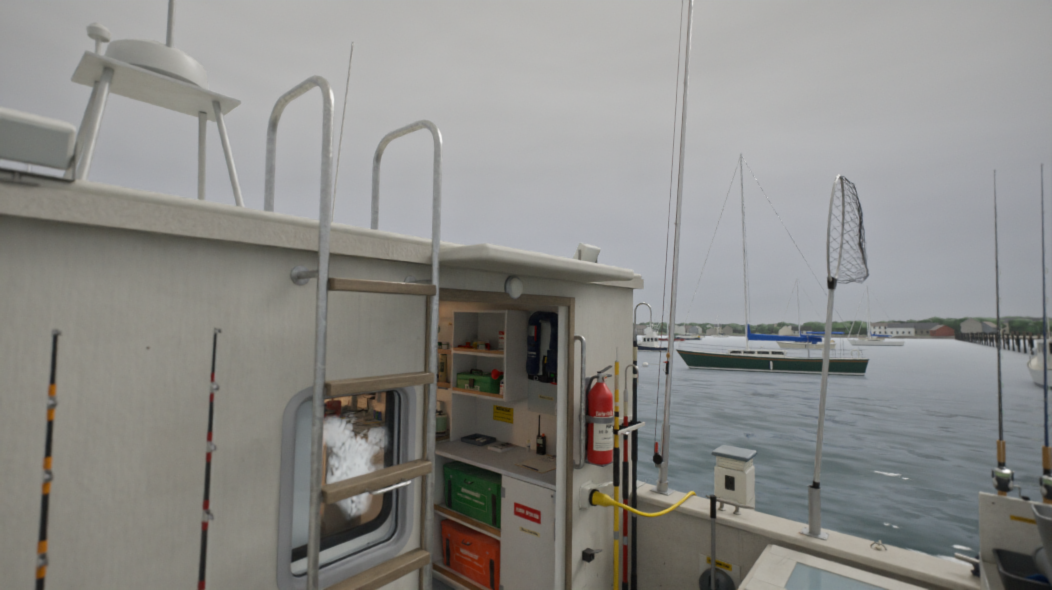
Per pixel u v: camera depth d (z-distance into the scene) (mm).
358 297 1487
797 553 2210
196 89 2776
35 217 914
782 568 2075
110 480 1027
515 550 2756
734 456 3055
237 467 1217
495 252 1519
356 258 1484
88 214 968
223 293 1198
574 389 2408
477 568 3071
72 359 983
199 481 1153
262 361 1267
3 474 907
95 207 977
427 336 1677
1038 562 1552
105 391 1022
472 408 3638
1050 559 1430
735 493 3055
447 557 3258
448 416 3864
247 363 1239
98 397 1013
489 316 3618
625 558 2654
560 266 1797
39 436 945
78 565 986
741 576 2458
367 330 1510
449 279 1777
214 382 1063
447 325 3901
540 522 2650
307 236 1315
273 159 1505
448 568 3249
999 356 1856
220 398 1190
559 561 2344
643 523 2811
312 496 1227
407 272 1631
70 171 2757
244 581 1226
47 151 916
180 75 2750
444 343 3771
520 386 3272
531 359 3261
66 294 978
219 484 1186
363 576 1348
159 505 1092
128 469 1050
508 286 2009
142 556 1067
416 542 1644
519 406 3391
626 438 2679
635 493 2749
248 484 1237
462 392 3411
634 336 2787
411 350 1639
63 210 940
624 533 2661
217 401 1185
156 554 1086
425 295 1532
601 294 2626
